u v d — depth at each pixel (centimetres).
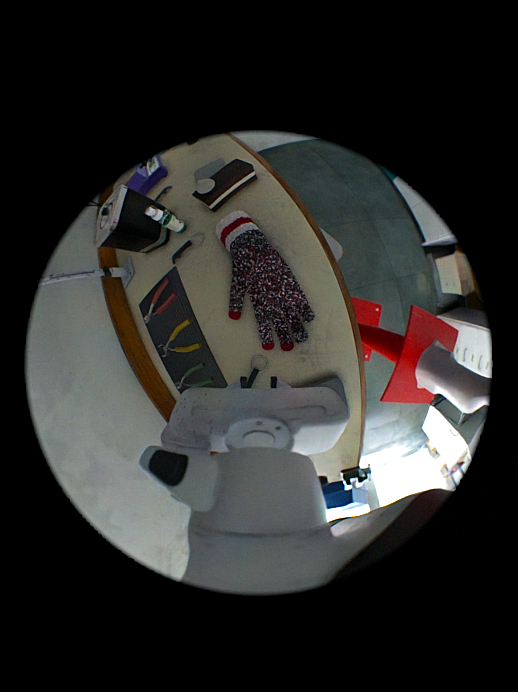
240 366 28.9
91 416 15.5
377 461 151.9
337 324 21.5
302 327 22.2
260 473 5.5
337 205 54.5
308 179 46.6
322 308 21.1
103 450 15.0
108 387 21.7
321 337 23.1
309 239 16.6
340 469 38.2
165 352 30.3
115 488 12.7
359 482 30.4
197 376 32.2
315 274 19.0
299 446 11.3
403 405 106.4
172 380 35.4
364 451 146.1
